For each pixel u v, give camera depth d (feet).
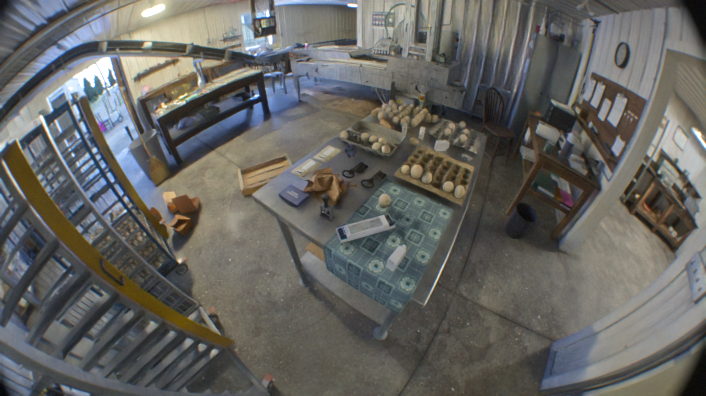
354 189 2.827
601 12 2.142
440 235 2.271
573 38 5.083
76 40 2.803
